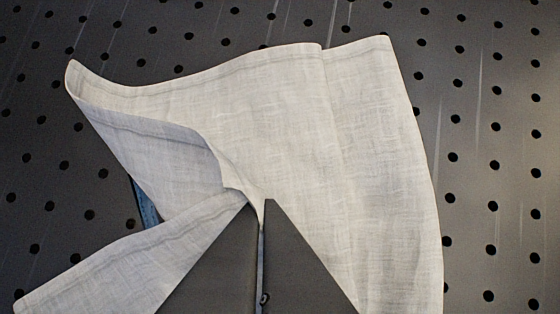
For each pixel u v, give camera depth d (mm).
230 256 114
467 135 206
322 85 179
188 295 99
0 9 231
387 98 178
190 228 159
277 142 172
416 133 173
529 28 225
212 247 118
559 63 218
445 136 206
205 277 105
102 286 182
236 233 125
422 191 171
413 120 175
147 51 221
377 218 180
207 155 141
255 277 110
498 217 193
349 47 191
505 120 208
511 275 185
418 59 219
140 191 177
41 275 185
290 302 98
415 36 224
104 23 227
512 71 217
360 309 178
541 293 182
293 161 169
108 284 182
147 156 149
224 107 183
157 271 176
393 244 177
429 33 224
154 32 232
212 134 181
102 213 194
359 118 182
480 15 228
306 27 226
